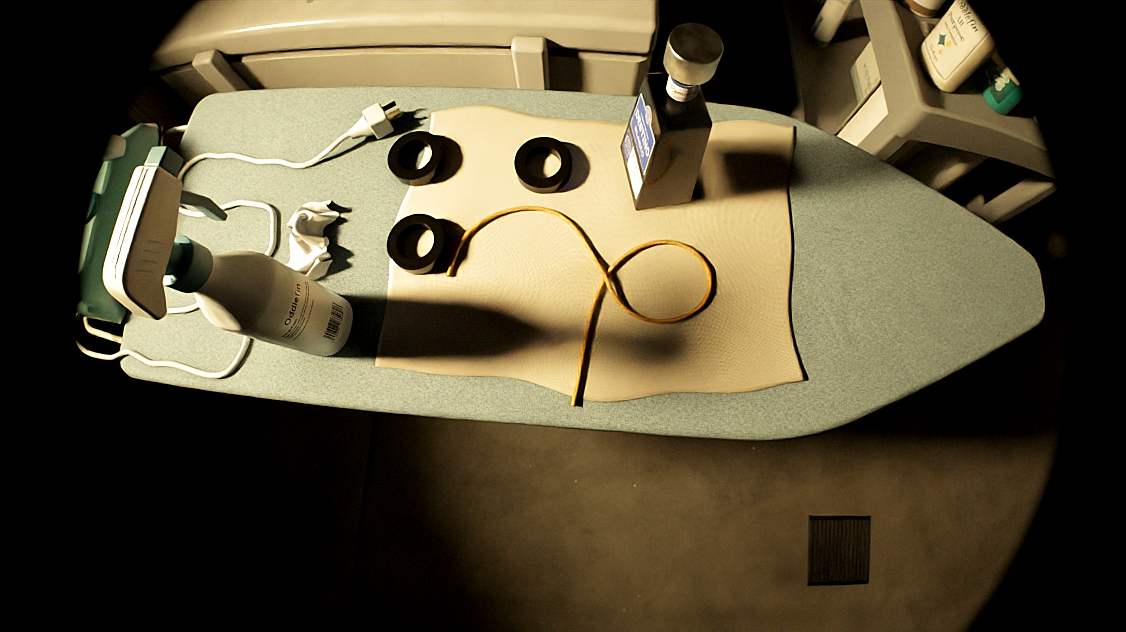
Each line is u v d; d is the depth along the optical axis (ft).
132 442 4.042
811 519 3.920
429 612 3.741
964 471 4.009
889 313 1.422
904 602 3.723
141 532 3.813
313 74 2.183
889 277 1.452
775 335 1.400
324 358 1.383
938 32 1.751
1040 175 2.097
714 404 1.353
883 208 1.514
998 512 3.894
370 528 3.909
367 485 4.000
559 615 3.746
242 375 1.368
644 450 4.086
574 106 1.603
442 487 4.003
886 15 1.881
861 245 1.479
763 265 1.457
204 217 1.504
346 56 2.061
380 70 2.160
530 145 1.508
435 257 1.402
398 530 3.909
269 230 1.489
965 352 1.390
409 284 1.438
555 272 1.450
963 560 3.794
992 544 3.816
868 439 4.100
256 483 3.985
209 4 1.919
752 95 4.362
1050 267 4.547
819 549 3.854
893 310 1.424
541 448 4.089
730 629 3.709
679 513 3.955
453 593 3.784
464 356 1.383
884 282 1.447
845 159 1.560
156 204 0.702
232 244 1.477
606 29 1.856
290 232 1.486
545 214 1.499
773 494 3.989
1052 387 4.195
